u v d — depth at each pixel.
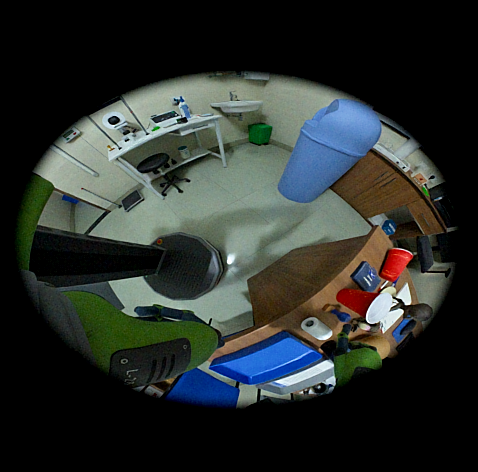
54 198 0.877
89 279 0.266
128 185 1.080
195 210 1.109
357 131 0.206
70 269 0.194
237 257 0.985
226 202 1.113
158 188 1.223
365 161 0.516
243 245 1.007
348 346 0.080
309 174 0.658
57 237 0.149
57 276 0.146
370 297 0.126
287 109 0.629
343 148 0.340
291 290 0.342
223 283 0.939
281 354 0.176
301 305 0.215
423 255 0.429
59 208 0.982
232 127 1.007
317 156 0.481
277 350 0.182
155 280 0.711
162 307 0.105
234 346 0.194
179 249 0.755
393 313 0.161
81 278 0.233
